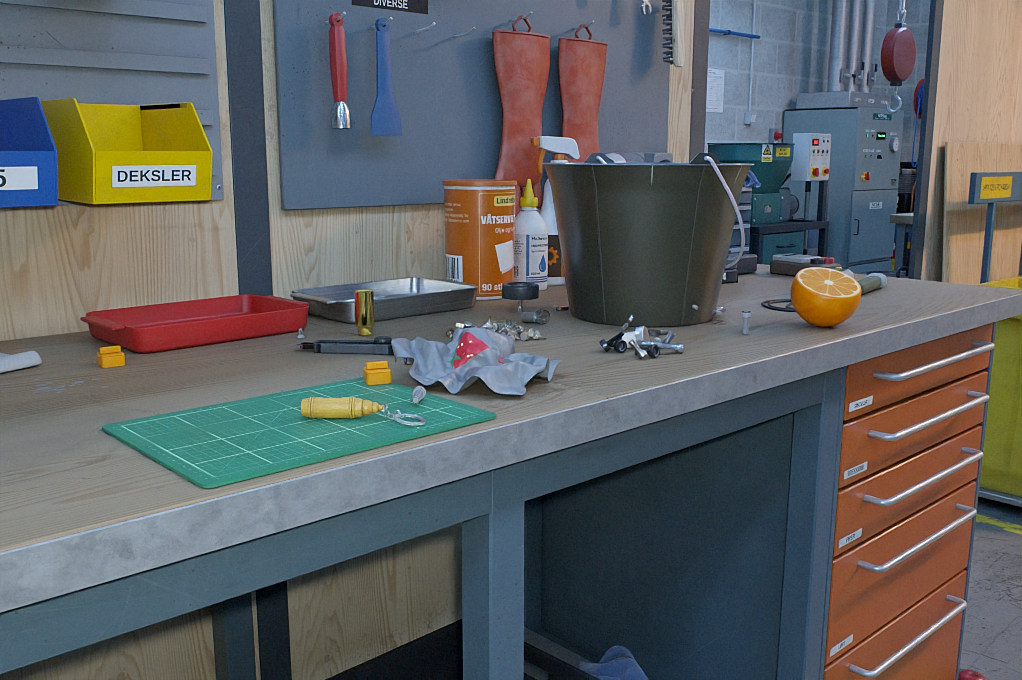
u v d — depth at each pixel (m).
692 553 1.693
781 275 2.008
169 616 0.744
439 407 0.939
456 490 0.932
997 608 2.444
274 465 0.763
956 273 3.275
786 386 1.329
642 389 1.035
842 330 1.377
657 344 1.206
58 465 0.772
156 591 0.734
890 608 1.684
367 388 1.015
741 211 5.963
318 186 1.574
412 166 1.697
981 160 3.343
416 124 1.690
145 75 1.364
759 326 1.408
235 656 1.524
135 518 0.666
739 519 1.608
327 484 0.769
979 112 3.343
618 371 1.113
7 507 0.679
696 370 1.119
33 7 1.251
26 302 1.306
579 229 1.398
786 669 1.517
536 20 1.847
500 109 1.818
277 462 0.770
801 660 1.494
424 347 1.092
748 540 1.600
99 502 0.690
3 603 0.610
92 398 0.985
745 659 1.637
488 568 0.983
